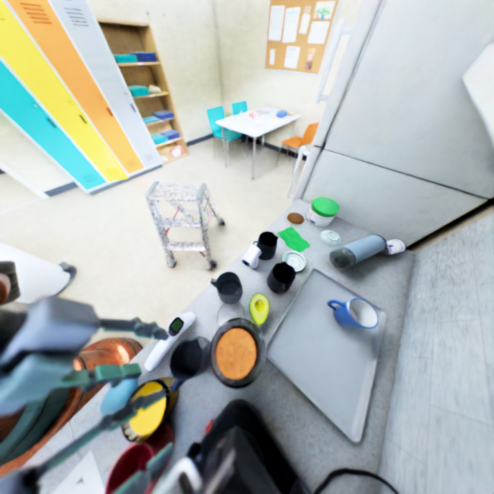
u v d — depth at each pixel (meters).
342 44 1.854
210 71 2.898
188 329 0.470
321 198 0.732
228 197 2.270
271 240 0.630
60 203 2.116
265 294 0.540
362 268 0.612
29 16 1.266
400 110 0.469
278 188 2.438
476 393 0.268
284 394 0.386
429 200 0.554
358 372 0.413
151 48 2.023
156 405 0.317
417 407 0.327
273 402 0.377
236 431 0.210
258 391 0.388
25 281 1.149
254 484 0.158
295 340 0.455
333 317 0.496
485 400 0.255
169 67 2.423
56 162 1.795
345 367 0.419
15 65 1.322
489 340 0.295
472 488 0.217
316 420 0.360
